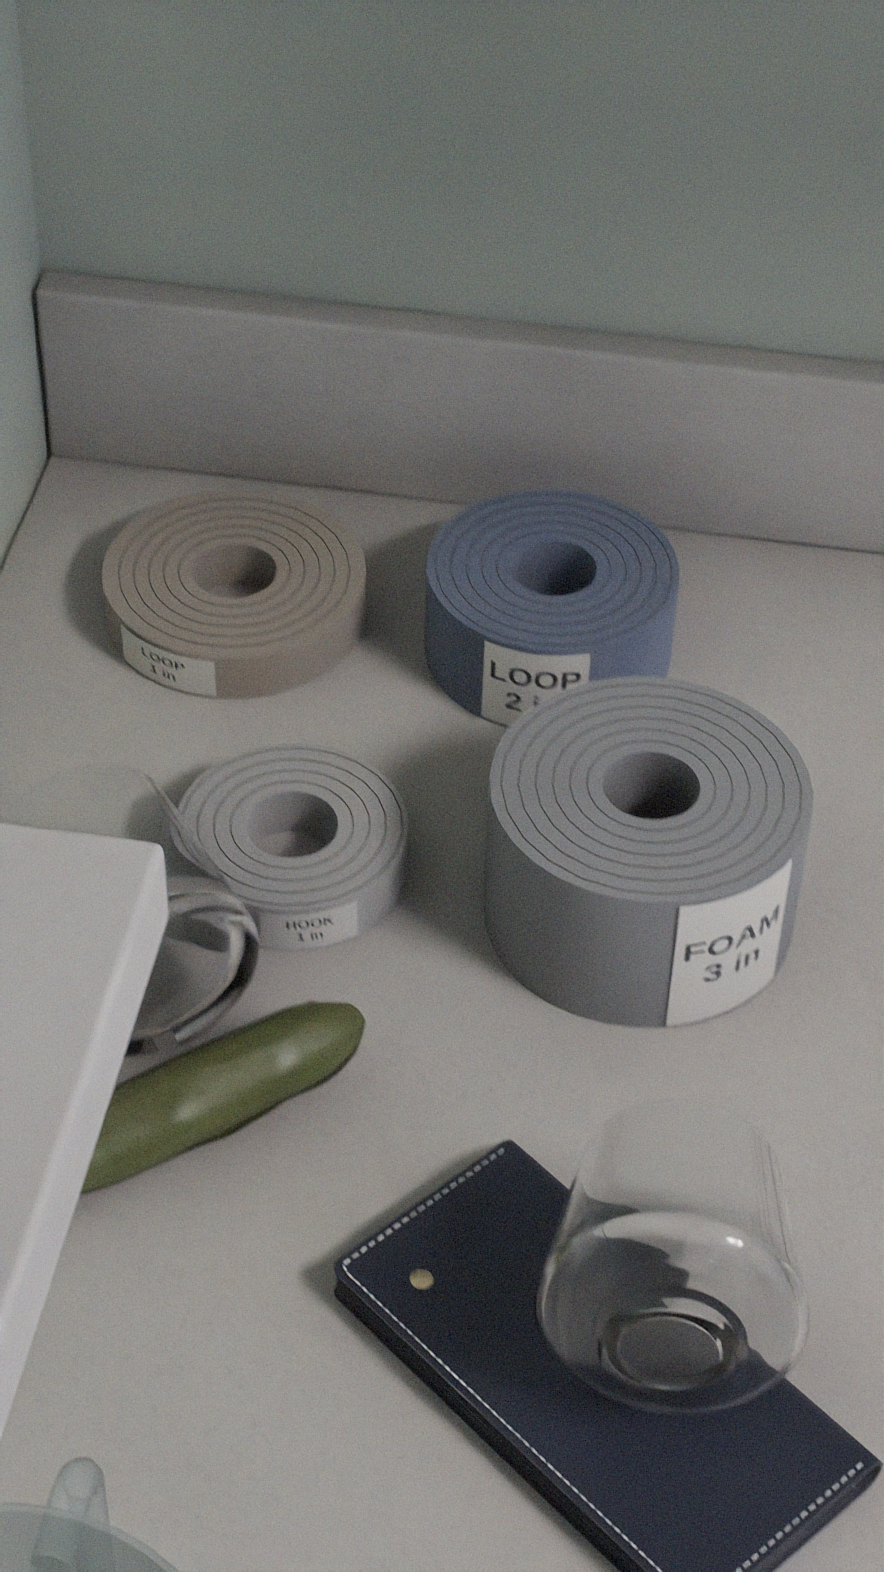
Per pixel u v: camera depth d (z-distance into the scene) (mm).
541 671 1208
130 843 481
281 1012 1062
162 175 1271
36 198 1292
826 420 1281
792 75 1184
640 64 1192
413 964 1132
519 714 1229
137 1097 1035
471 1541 941
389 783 1174
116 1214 1038
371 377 1307
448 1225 1017
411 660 1269
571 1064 1096
